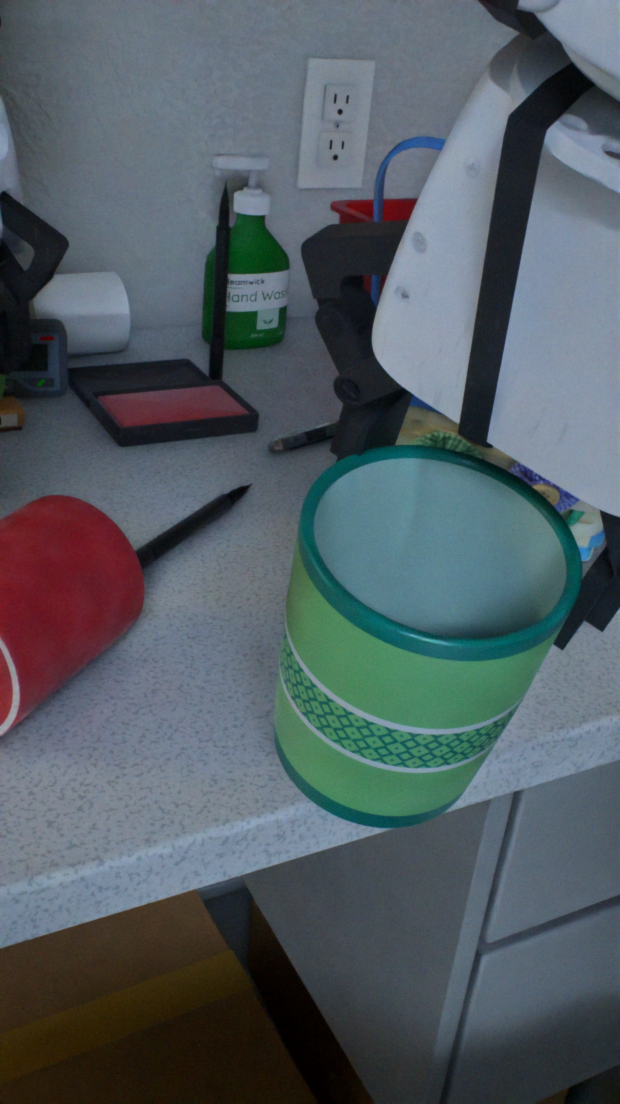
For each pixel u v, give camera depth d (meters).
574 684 0.573
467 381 0.305
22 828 0.448
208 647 0.573
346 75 0.996
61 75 0.891
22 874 0.427
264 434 0.825
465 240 0.280
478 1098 0.746
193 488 0.735
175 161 0.967
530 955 0.685
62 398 0.852
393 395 0.362
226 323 0.968
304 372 0.952
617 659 0.598
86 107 0.912
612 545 0.322
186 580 0.630
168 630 0.584
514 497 0.367
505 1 0.222
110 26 0.890
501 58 0.264
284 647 0.366
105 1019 1.015
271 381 0.925
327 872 0.802
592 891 0.682
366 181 1.062
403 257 0.298
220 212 0.837
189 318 1.046
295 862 0.853
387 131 1.046
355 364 0.348
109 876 0.440
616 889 0.695
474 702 0.332
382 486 0.375
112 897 0.446
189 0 0.908
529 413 0.300
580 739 0.544
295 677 0.359
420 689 0.325
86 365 0.920
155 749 0.499
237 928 1.375
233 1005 1.041
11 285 0.642
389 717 0.337
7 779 0.473
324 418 0.864
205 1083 0.968
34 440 0.780
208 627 0.590
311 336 1.040
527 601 0.371
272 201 1.027
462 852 0.629
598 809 0.640
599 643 0.610
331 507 0.363
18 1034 0.994
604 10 0.209
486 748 0.366
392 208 0.982
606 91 0.231
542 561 0.362
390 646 0.315
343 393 0.355
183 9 0.910
